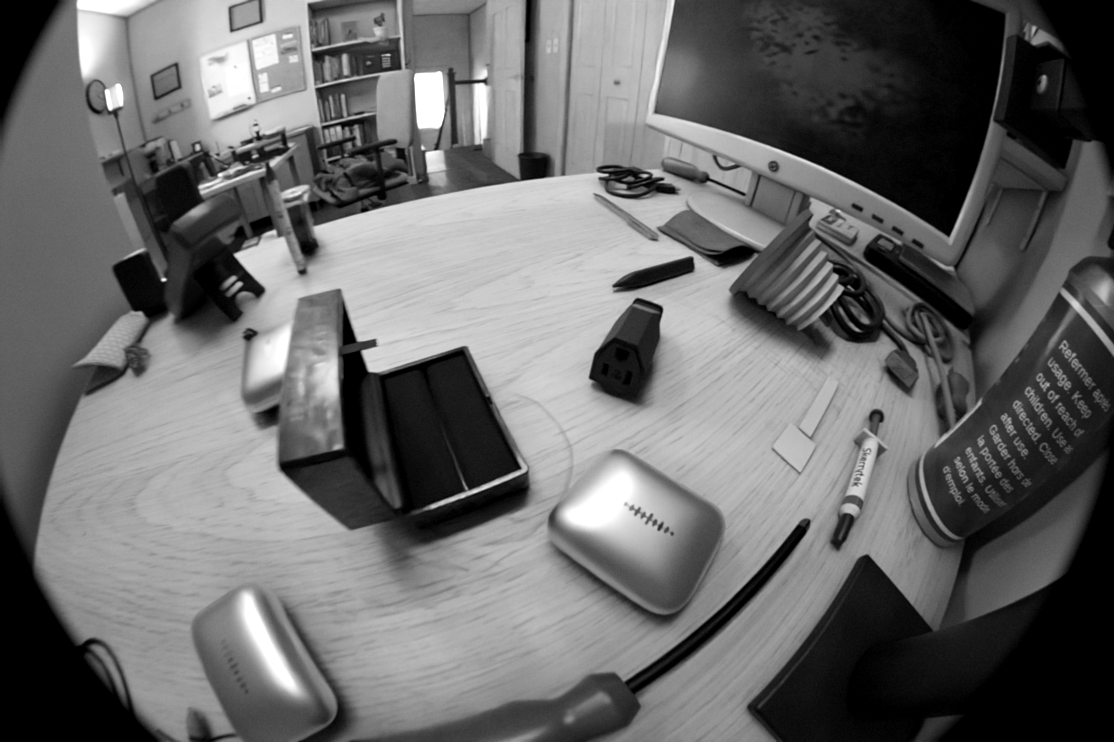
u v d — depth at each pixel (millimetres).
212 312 204
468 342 197
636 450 144
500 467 120
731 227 336
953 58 91
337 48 1845
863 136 213
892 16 124
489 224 332
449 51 5039
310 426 68
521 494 126
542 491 127
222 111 1630
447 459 122
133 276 158
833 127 239
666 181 503
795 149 289
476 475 116
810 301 180
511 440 128
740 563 97
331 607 76
